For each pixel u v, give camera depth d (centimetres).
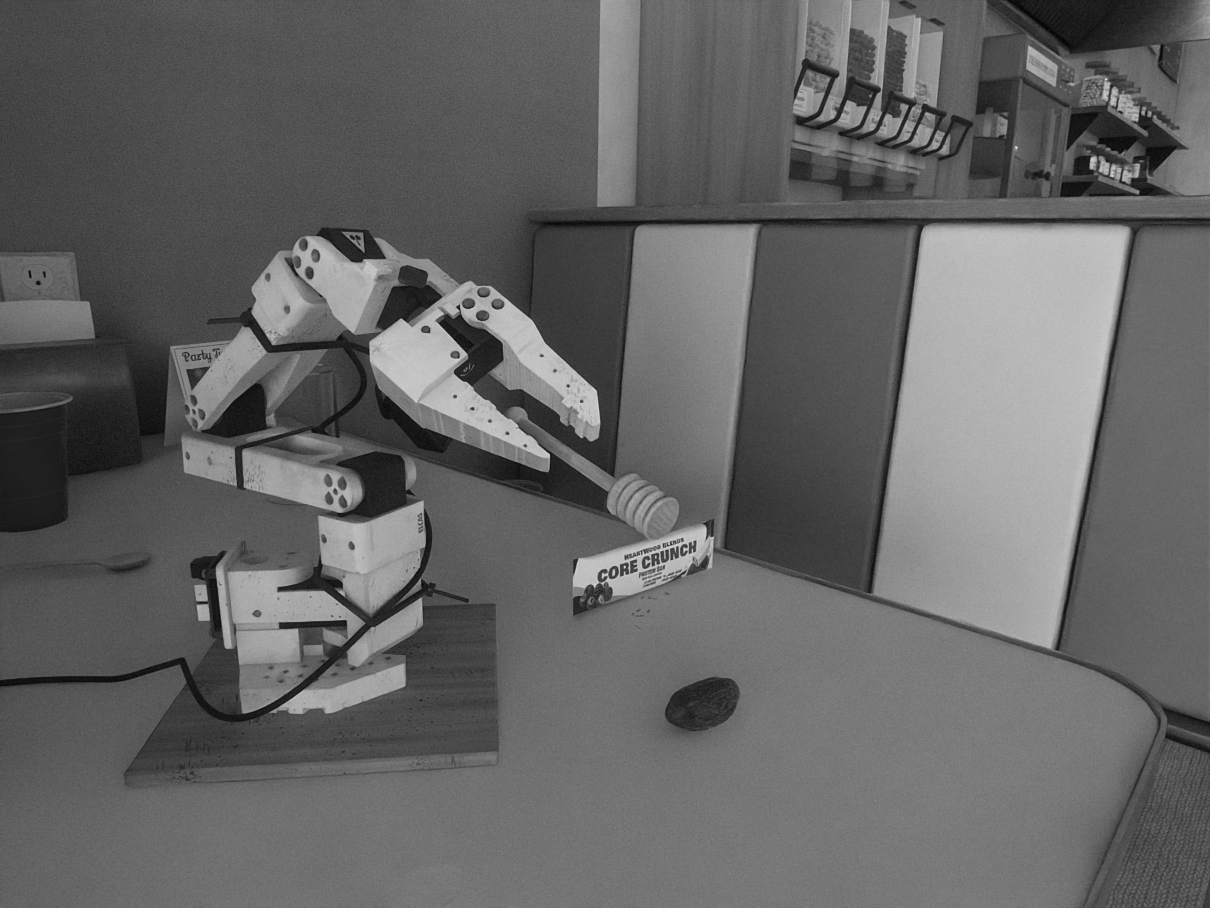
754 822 37.8
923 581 110.0
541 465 37.6
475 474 94.6
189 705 44.8
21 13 93.8
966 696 49.0
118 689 47.8
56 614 57.3
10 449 70.9
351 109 127.0
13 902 31.9
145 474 92.7
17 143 96.0
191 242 113.0
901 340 110.3
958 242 103.4
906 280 108.7
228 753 40.7
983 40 219.3
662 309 136.5
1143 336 90.5
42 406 71.3
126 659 51.4
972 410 103.9
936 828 37.5
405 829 36.9
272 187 120.1
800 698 48.6
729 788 40.2
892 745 44.0
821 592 63.9
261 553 47.6
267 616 45.7
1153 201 88.6
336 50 123.4
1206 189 622.5
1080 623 97.1
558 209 150.9
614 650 54.1
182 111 109.0
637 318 140.3
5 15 92.7
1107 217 92.1
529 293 161.4
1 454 70.7
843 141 191.1
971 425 104.1
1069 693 49.4
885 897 33.4
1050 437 97.9
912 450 109.6
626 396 143.4
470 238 148.5
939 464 107.3
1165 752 85.7
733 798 39.5
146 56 104.6
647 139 174.1
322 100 123.3
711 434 131.8
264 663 46.7
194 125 110.5
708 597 62.7
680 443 136.2
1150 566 91.7
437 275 42.5
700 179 166.7
